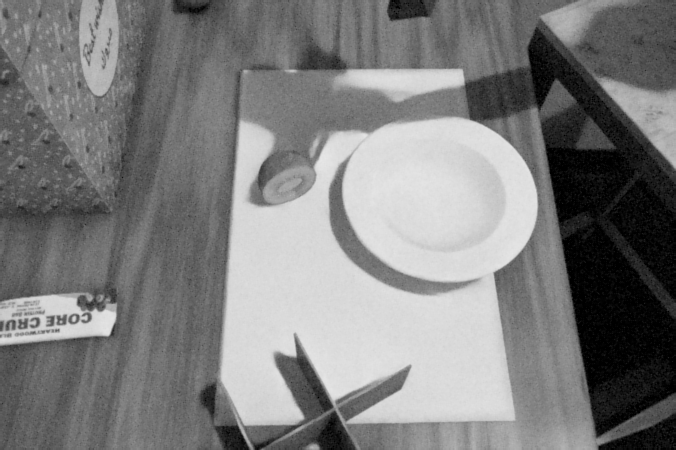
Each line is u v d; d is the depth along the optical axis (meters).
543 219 0.581
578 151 1.601
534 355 0.518
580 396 0.502
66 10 0.477
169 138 0.620
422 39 0.690
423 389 0.502
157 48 0.678
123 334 0.522
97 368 0.508
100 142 0.546
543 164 0.611
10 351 0.514
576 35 0.659
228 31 0.692
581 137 1.550
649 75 0.634
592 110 0.658
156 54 0.674
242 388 0.501
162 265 0.553
